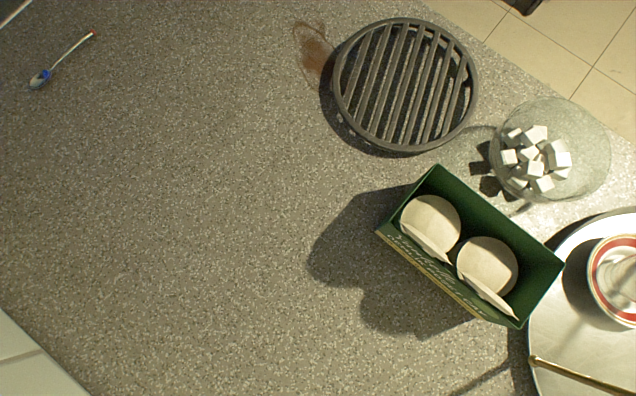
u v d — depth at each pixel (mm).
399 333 352
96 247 368
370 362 347
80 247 367
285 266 365
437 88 386
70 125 394
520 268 352
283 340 351
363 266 365
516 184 356
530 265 339
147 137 392
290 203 378
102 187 380
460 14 1469
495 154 370
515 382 344
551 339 348
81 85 404
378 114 380
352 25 421
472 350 350
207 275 363
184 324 353
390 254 368
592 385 263
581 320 352
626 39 1450
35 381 306
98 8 424
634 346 347
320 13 424
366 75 408
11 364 304
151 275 362
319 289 360
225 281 361
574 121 398
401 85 387
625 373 342
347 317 355
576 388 340
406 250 334
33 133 392
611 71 1421
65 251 367
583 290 358
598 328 351
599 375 342
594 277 346
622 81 1412
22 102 399
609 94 1401
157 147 389
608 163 389
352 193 380
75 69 408
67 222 373
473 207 329
